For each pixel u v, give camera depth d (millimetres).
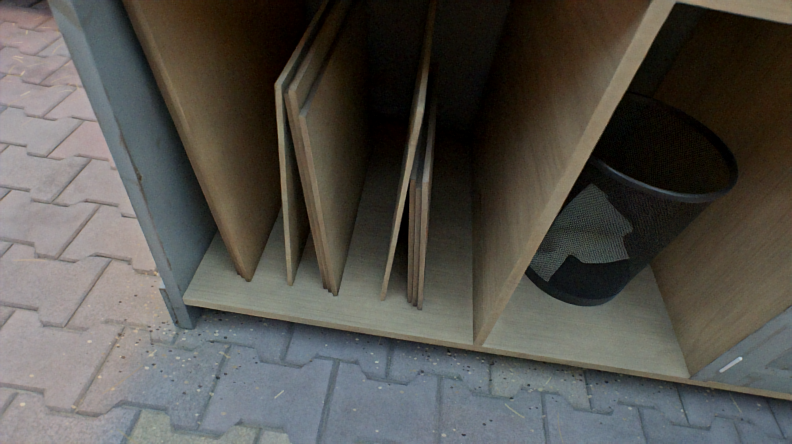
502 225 738
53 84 1297
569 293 906
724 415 901
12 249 914
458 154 1171
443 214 1012
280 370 828
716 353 768
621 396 894
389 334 798
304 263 864
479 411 831
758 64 785
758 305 701
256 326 881
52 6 425
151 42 499
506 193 747
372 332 799
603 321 876
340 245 817
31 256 910
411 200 651
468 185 1093
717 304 785
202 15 591
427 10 1013
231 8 669
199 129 604
